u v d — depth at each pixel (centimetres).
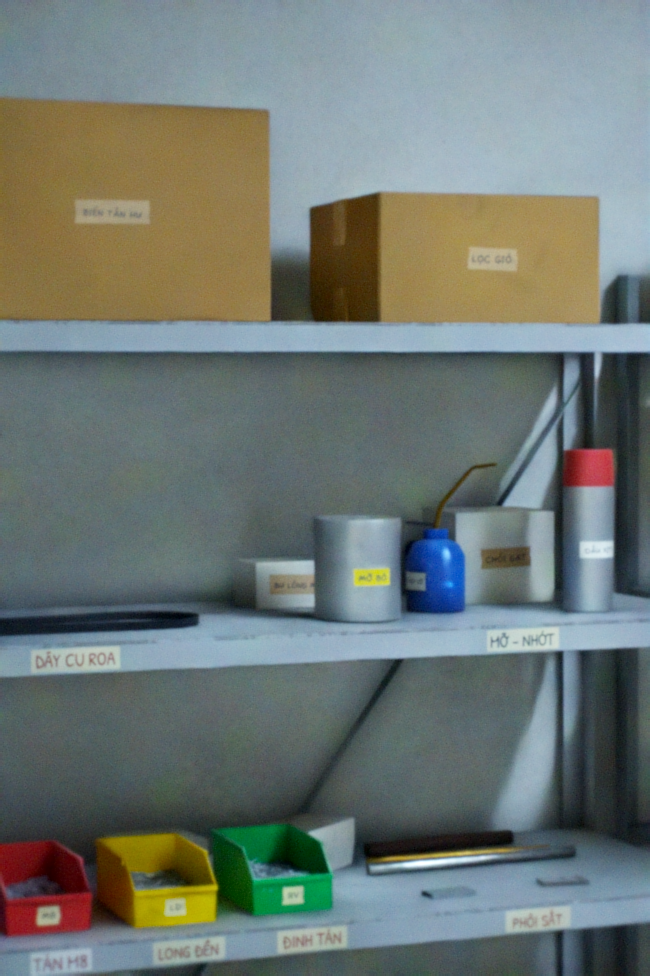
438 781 332.8
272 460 322.4
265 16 319.3
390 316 288.1
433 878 304.1
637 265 340.4
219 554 320.3
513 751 336.6
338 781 327.5
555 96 334.8
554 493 337.1
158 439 316.7
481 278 291.3
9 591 310.5
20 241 267.6
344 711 327.4
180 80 315.5
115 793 316.4
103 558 314.7
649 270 341.1
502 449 334.1
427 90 327.9
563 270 294.9
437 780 332.7
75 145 269.8
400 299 288.4
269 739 323.7
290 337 274.8
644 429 341.6
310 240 312.3
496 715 335.4
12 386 309.5
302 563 309.3
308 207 322.6
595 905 291.6
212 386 319.0
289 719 324.6
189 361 317.7
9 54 307.4
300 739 325.3
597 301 296.7
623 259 339.6
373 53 324.9
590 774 337.0
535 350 285.7
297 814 324.9
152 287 274.2
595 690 335.4
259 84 319.4
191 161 275.5
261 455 321.9
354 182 324.7
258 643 275.0
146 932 274.7
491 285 291.8
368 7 324.4
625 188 339.2
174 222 274.9
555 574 337.7
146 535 316.7
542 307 294.3
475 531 312.4
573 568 301.0
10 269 267.4
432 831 332.8
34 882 287.2
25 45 308.1
